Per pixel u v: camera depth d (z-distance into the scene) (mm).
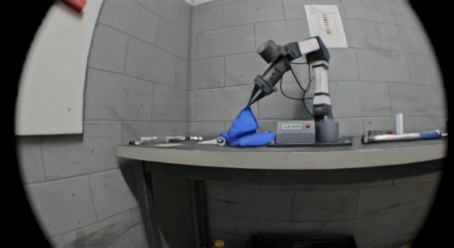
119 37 705
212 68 1211
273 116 1087
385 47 829
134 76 824
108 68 672
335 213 954
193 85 1258
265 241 974
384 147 392
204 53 1231
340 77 951
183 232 1137
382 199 845
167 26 1030
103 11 584
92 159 601
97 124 633
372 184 878
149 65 918
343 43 930
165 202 1009
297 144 547
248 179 566
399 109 816
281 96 1070
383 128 860
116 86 724
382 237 815
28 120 319
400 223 770
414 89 763
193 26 1264
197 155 554
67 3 378
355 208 910
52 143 431
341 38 932
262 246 979
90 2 481
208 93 1221
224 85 1184
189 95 1268
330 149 454
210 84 1216
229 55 1172
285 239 936
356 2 871
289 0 1031
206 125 1226
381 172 428
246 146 597
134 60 814
